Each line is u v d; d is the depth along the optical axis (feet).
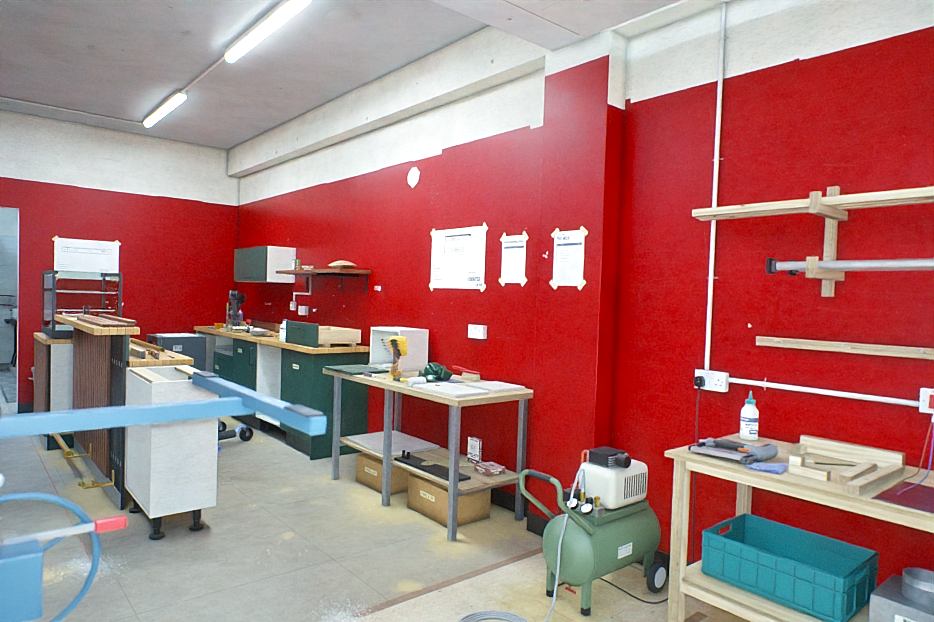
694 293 9.621
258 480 14.252
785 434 8.565
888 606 6.396
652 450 10.191
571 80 10.918
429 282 14.978
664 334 10.025
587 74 10.642
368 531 11.408
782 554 8.153
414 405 15.449
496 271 13.130
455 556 10.435
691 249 9.663
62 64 15.652
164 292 23.341
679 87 9.832
